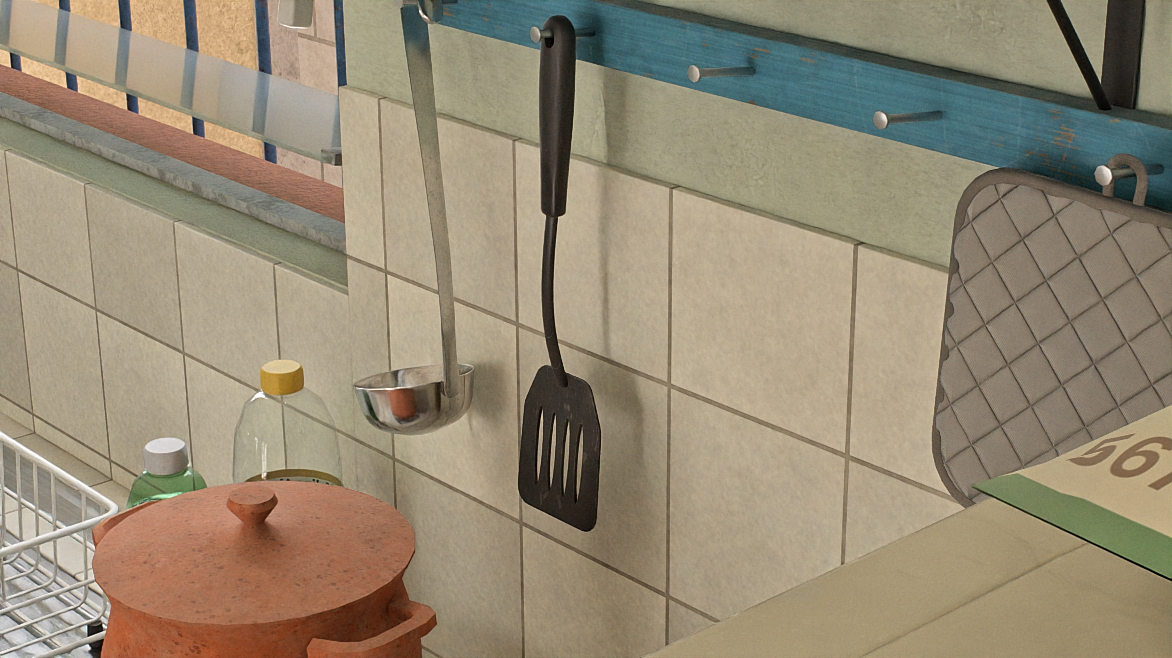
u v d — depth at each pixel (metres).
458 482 1.539
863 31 1.152
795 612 0.529
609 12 1.271
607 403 1.386
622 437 1.383
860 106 1.137
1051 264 1.022
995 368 1.062
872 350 1.194
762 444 1.282
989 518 0.579
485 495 1.517
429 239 1.493
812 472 1.255
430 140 1.390
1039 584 0.542
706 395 1.310
